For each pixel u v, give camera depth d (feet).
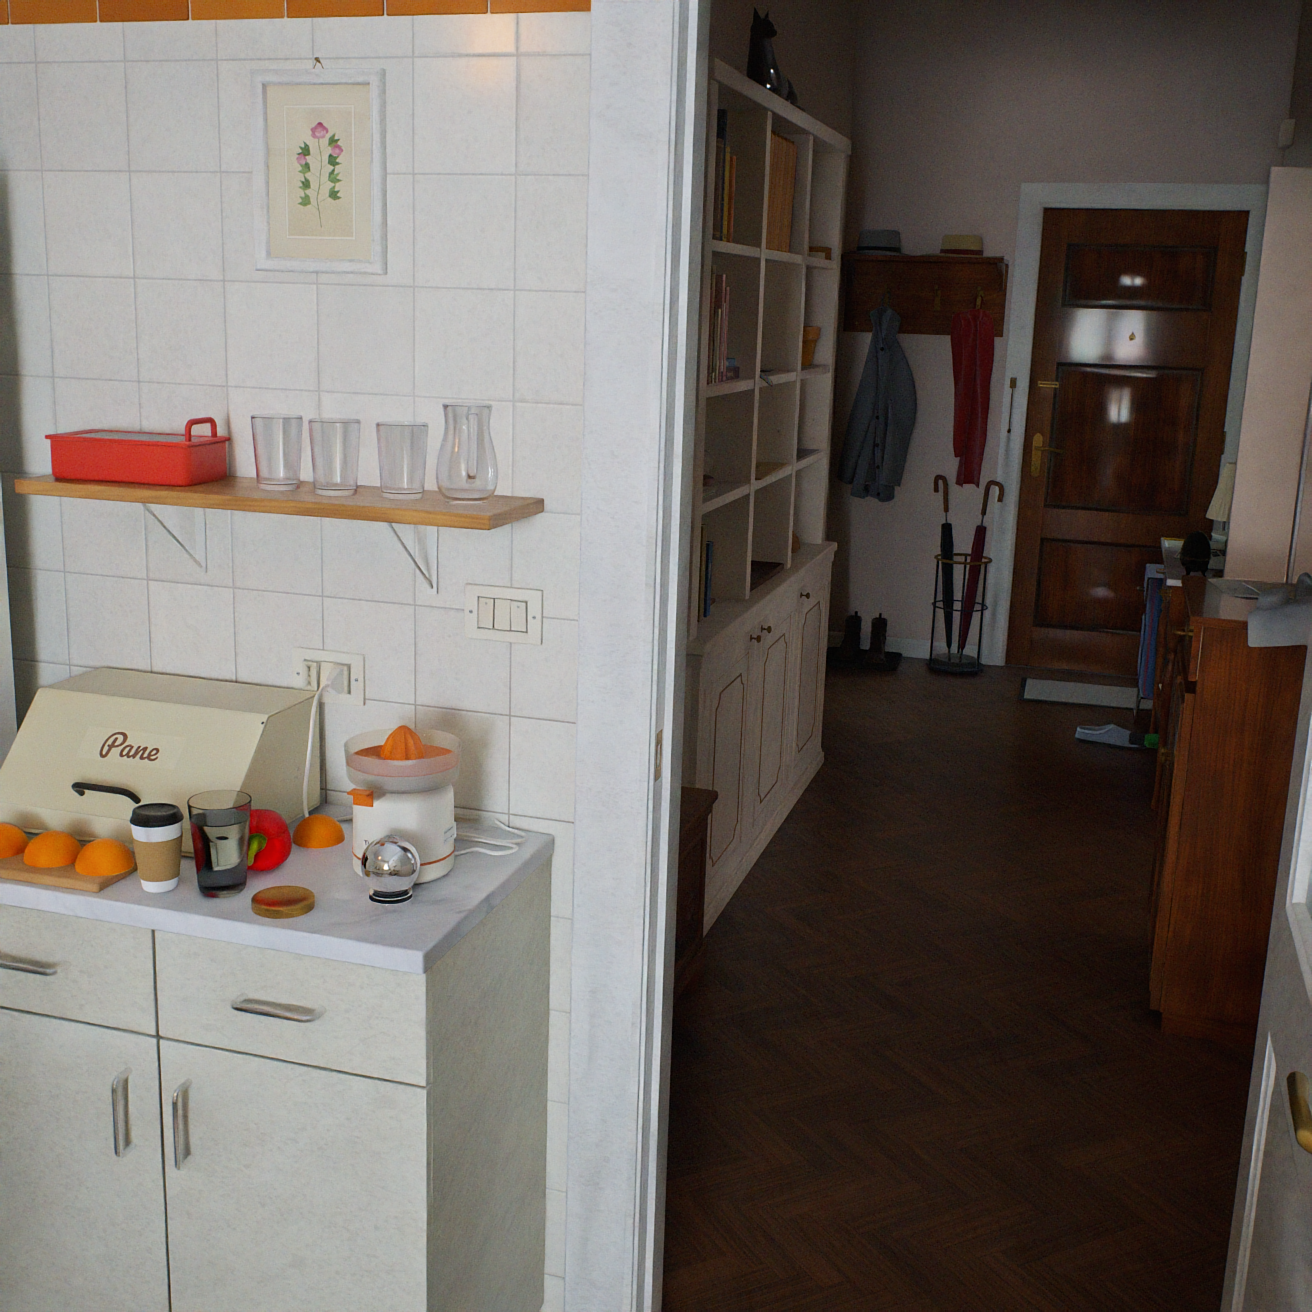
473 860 6.954
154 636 7.775
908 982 12.559
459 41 6.672
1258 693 11.067
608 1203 7.638
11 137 7.420
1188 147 21.565
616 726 7.085
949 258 21.814
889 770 18.267
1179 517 22.627
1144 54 21.483
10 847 6.696
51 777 7.090
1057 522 23.155
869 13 22.435
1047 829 16.369
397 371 7.081
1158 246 21.959
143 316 7.411
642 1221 7.721
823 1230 9.163
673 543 7.014
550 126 6.633
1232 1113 10.659
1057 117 21.982
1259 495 15.504
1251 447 15.432
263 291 7.197
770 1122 10.350
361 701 7.470
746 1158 9.906
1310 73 18.788
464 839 7.198
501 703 7.279
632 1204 7.604
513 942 6.960
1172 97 21.492
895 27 22.370
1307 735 5.875
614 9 6.394
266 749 7.041
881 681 22.574
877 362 22.891
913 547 23.872
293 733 7.266
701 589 13.143
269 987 6.277
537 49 6.580
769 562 15.932
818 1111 10.510
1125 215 21.988
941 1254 8.968
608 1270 7.722
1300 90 19.846
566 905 7.402
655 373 6.685
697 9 6.491
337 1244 6.449
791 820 16.394
